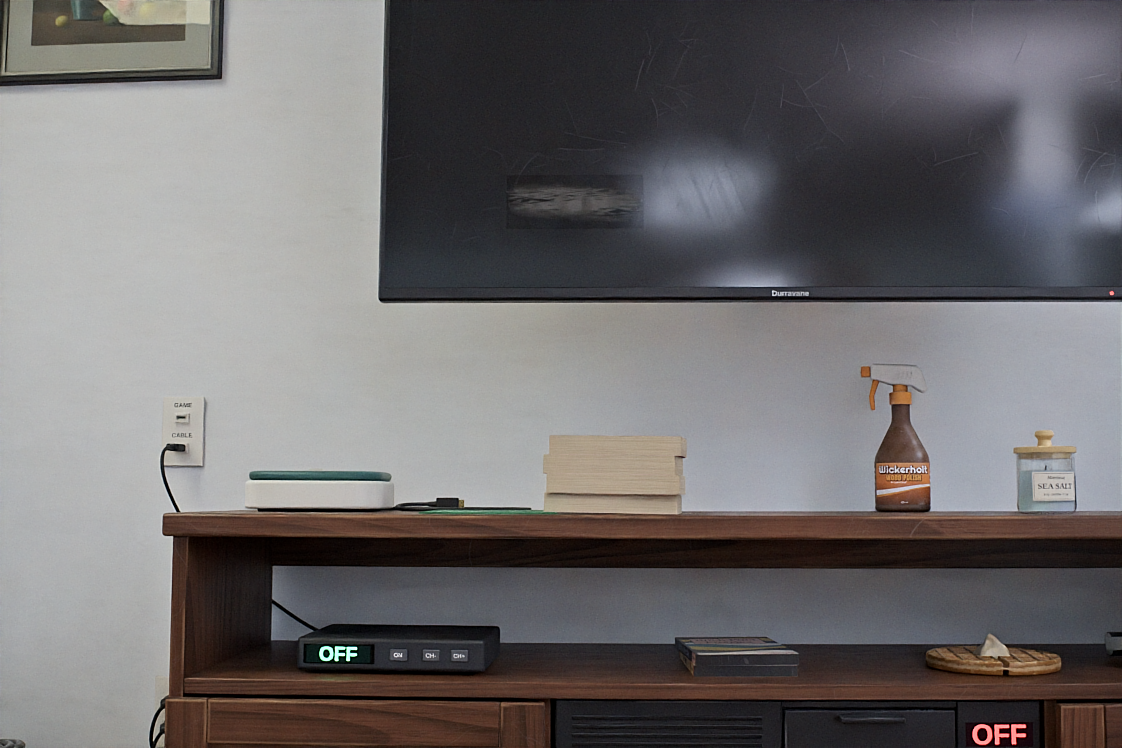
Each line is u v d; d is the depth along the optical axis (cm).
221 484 194.9
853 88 160.7
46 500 195.7
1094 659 167.8
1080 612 188.0
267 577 188.6
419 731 146.5
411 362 195.9
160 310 198.3
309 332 197.0
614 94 161.8
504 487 193.3
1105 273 157.0
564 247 159.9
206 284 198.4
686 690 147.8
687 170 160.4
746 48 161.8
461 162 161.6
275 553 190.3
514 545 189.1
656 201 160.1
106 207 200.4
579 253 159.7
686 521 148.5
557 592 191.3
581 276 159.4
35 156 201.8
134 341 197.9
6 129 202.5
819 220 159.1
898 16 161.5
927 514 155.3
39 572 194.5
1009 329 193.0
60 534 195.0
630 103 161.6
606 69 162.2
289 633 192.1
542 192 160.8
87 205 200.5
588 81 162.1
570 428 193.9
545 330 195.6
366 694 149.2
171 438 195.2
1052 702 148.0
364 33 201.9
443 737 146.3
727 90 161.3
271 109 201.1
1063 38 160.4
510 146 161.6
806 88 160.9
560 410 194.2
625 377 194.4
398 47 163.5
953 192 158.8
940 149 159.5
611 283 159.2
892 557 186.8
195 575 154.9
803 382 193.3
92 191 200.8
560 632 190.6
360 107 200.6
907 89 160.5
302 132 200.5
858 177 159.5
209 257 198.9
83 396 197.2
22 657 193.2
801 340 194.0
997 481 190.6
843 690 147.2
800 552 187.4
